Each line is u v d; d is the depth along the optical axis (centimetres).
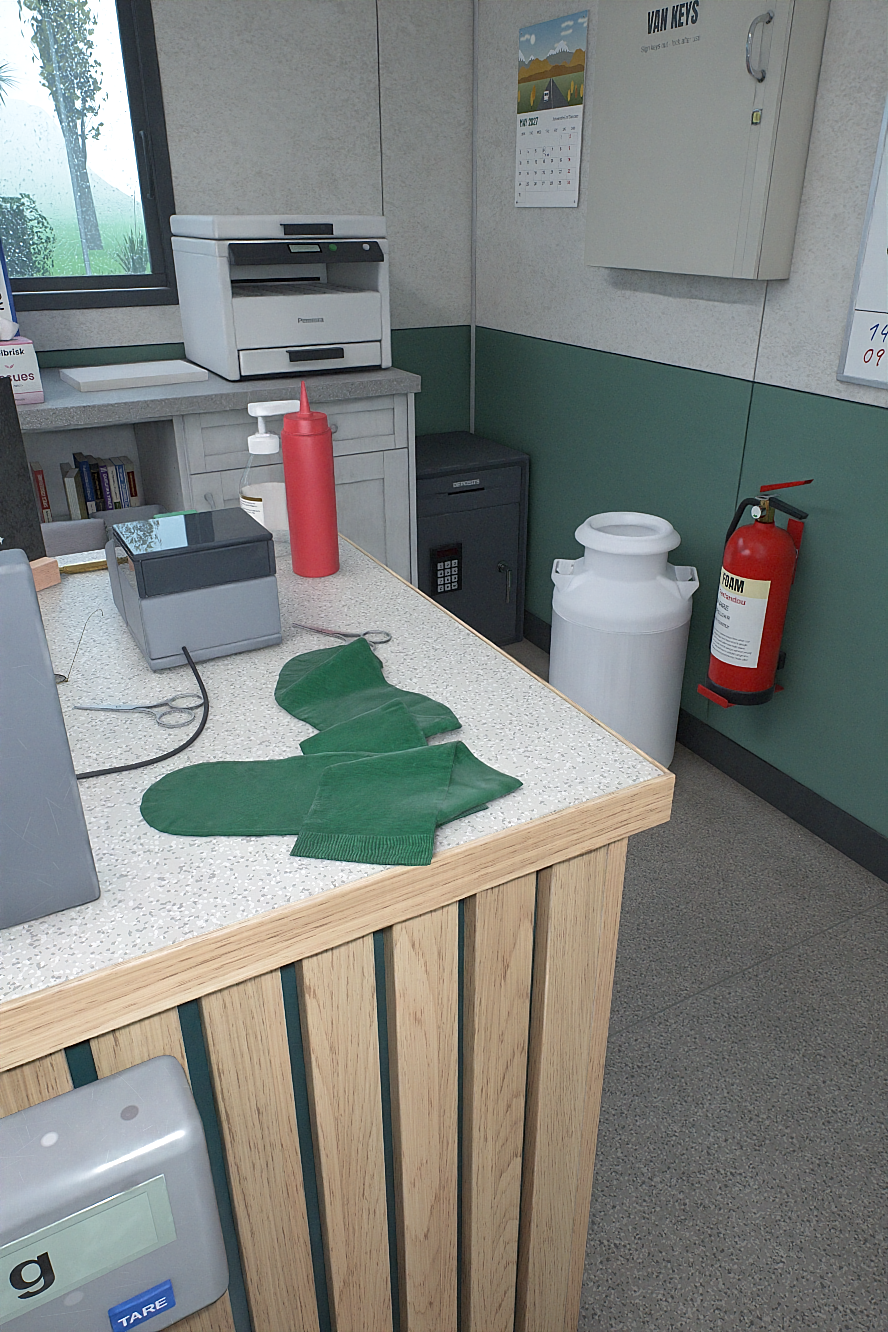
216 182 242.4
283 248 210.8
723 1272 123.3
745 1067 152.8
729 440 207.8
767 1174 135.9
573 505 266.1
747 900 189.7
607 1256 125.2
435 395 297.4
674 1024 160.8
